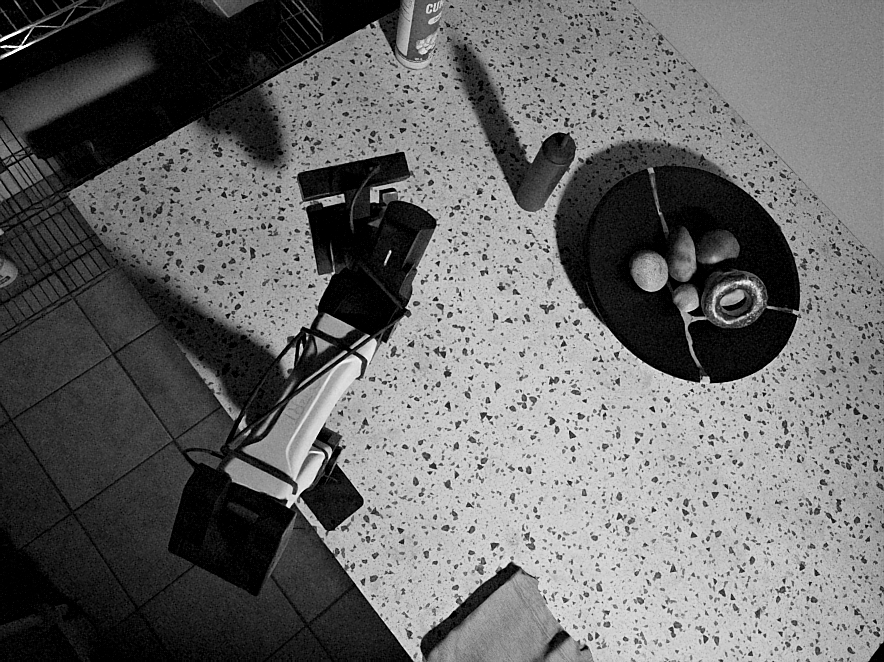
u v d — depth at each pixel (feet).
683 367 3.305
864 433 3.521
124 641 5.021
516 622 2.943
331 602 5.329
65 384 5.524
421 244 2.152
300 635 5.218
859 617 3.213
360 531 2.988
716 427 3.402
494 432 3.219
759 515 3.294
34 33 3.825
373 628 5.314
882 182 3.556
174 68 4.072
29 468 5.283
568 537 3.120
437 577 2.978
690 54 4.066
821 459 3.437
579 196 3.696
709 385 3.468
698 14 3.847
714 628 3.093
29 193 5.966
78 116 3.899
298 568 5.367
